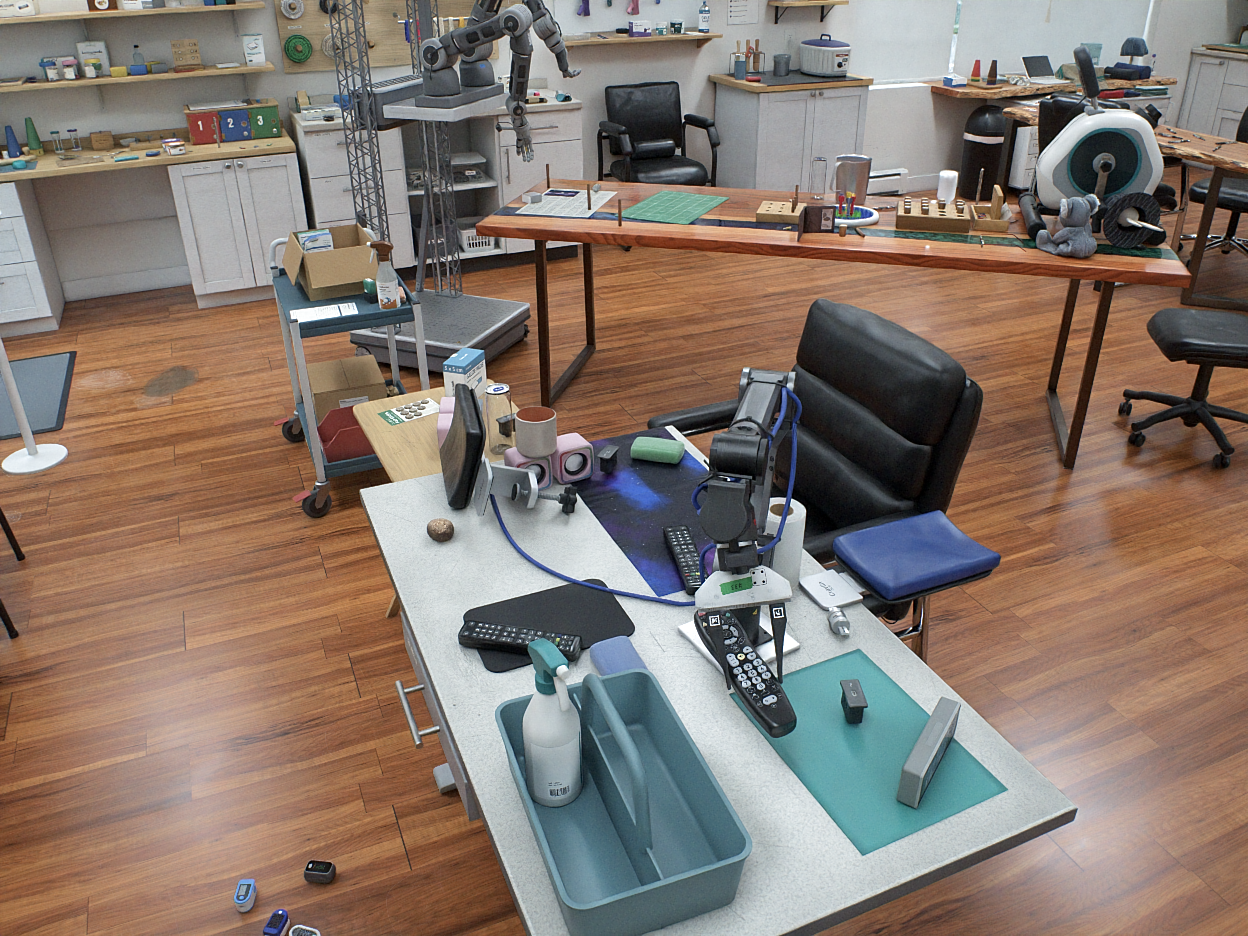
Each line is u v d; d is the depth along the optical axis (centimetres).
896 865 116.3
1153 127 329.6
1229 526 315.5
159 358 452.4
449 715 139.9
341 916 193.8
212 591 291.1
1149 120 327.8
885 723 137.2
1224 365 347.9
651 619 158.9
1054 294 516.5
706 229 354.2
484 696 143.4
